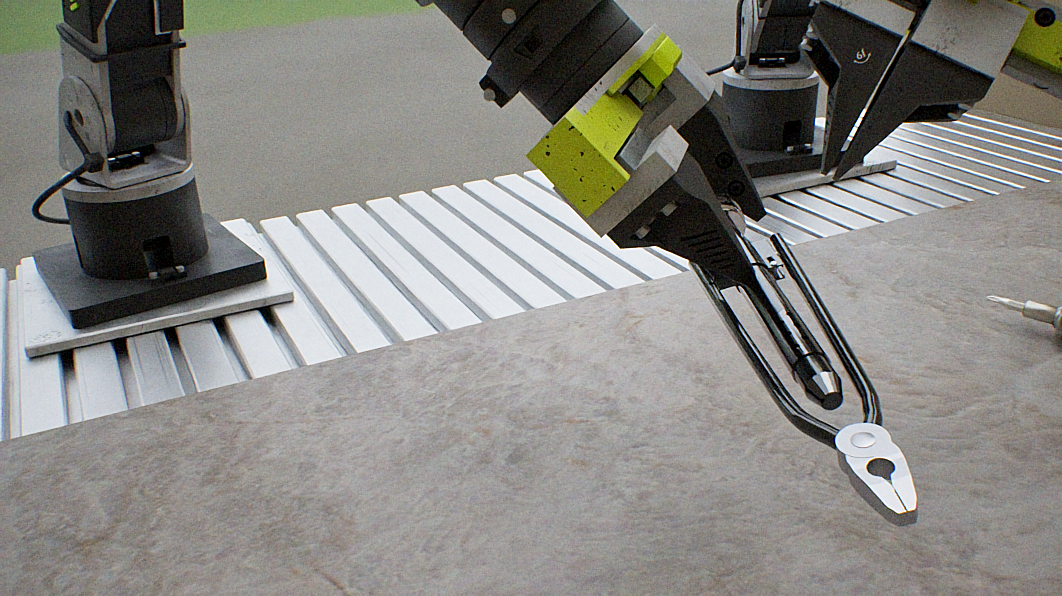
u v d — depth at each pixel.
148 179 0.692
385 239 0.826
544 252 0.786
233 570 0.444
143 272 0.703
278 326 0.693
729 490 0.485
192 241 0.724
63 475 0.519
